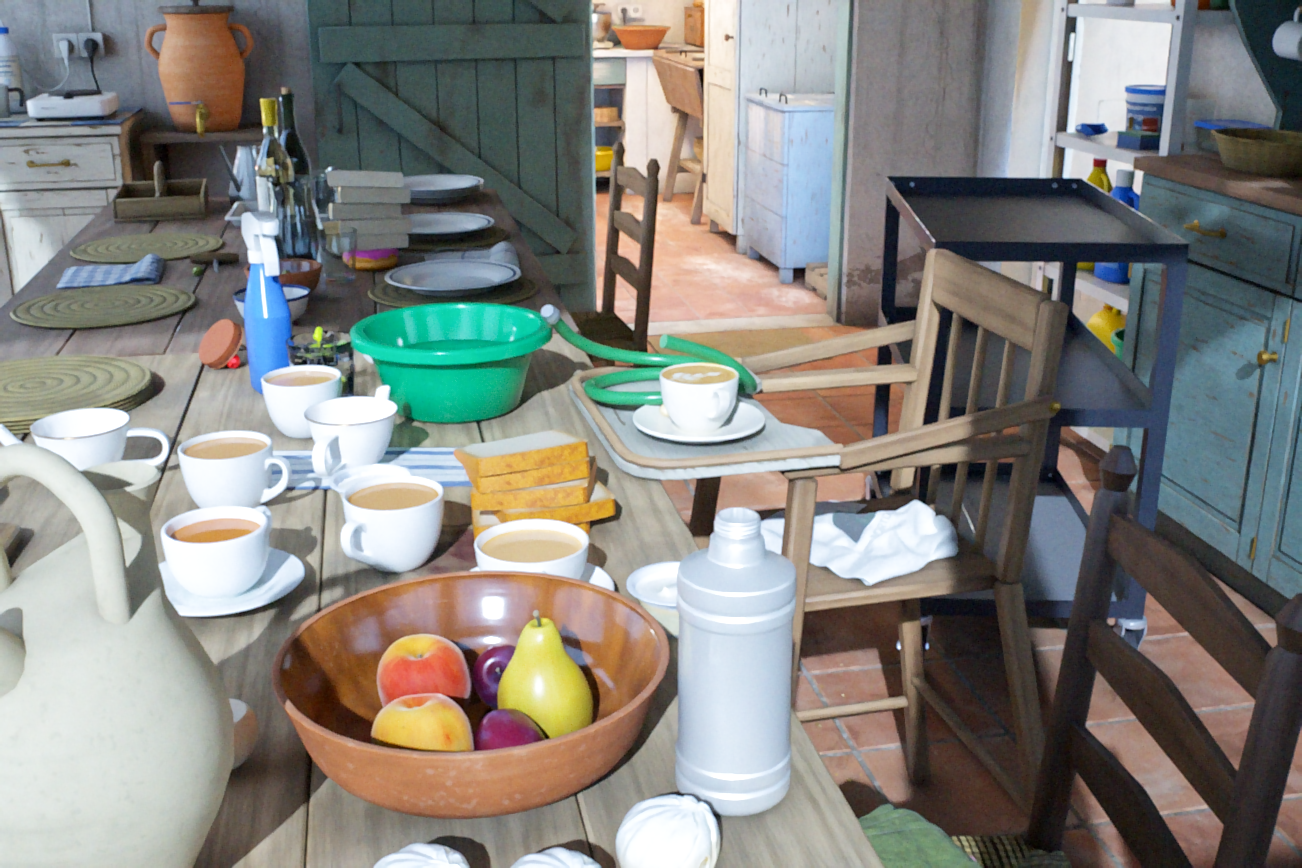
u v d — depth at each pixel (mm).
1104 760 1281
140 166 4455
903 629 2174
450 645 1040
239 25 4339
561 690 988
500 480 1388
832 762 2395
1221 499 2984
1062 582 2750
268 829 940
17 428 1719
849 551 1827
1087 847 2163
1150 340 3220
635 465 1577
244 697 1109
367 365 2019
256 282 1839
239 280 2556
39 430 1547
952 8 4951
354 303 2383
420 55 4502
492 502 1393
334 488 1438
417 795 888
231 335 1981
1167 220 3107
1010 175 4925
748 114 6225
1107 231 2658
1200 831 2201
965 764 2388
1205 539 3049
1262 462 2828
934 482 1966
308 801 985
